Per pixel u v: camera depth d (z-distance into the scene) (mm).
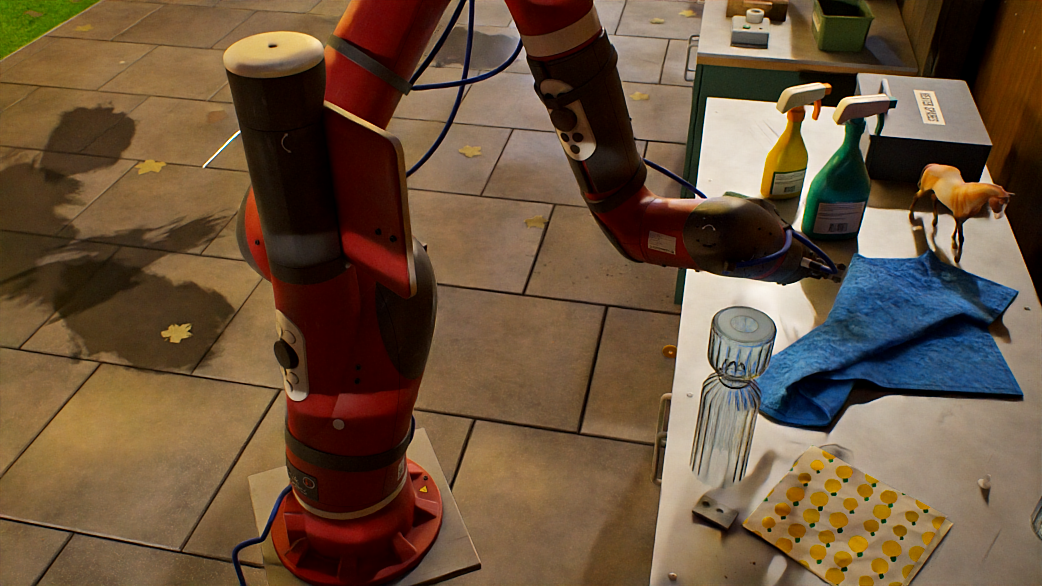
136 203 3531
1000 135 2050
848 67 2380
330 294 856
